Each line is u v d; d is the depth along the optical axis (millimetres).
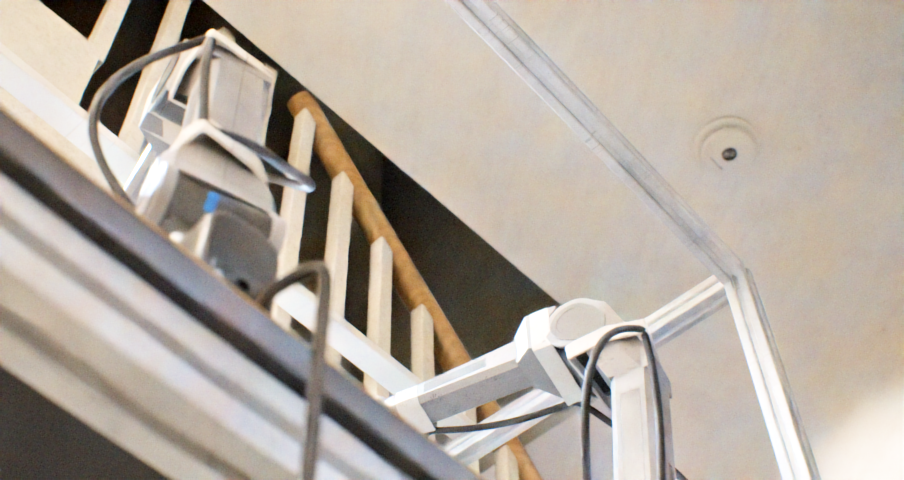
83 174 542
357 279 4155
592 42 2398
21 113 1702
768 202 2636
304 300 1495
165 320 546
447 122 2509
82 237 533
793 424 1236
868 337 2880
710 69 2436
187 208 691
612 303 2807
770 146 2548
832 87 2461
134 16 4043
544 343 1140
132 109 1980
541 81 1284
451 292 3838
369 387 2040
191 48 885
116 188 762
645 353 1066
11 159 510
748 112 2497
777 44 2401
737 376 2953
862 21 2369
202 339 559
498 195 2621
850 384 2975
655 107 2490
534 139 2535
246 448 548
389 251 2347
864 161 2572
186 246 643
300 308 1503
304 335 3706
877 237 2697
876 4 2346
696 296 1481
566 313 1152
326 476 574
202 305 560
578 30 2382
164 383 523
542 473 3157
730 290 1433
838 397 3002
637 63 2427
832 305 2818
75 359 529
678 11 2357
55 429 610
